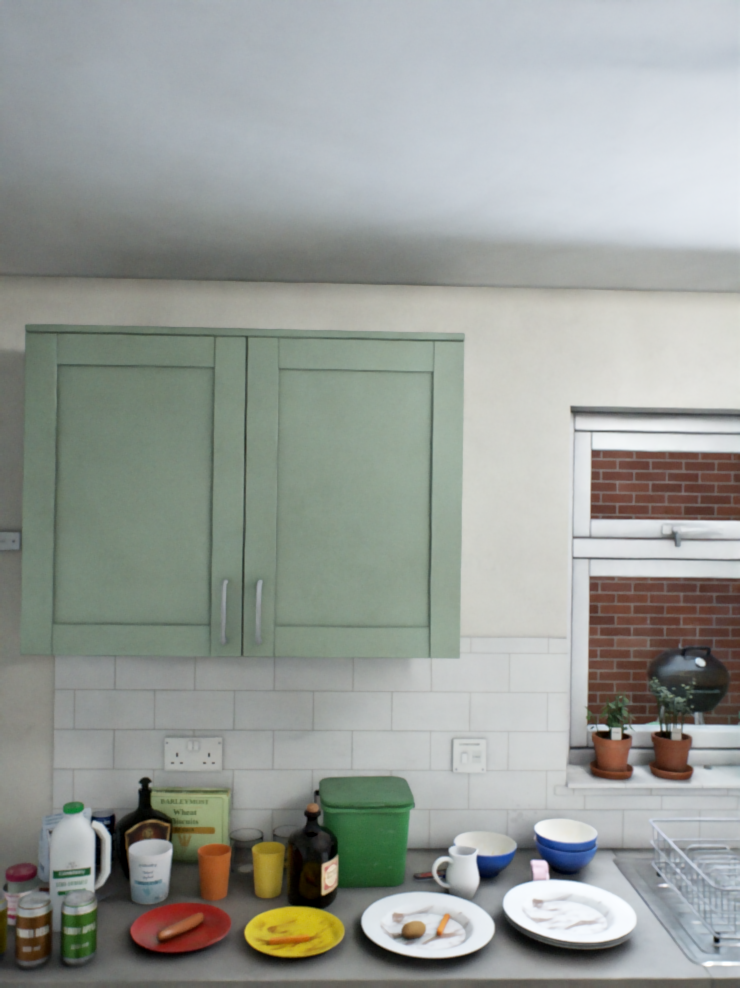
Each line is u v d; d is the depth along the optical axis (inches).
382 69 43.48
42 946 63.55
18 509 85.43
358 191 60.69
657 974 64.01
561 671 87.02
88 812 80.65
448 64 42.88
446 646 74.61
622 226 67.49
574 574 93.58
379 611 74.69
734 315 88.05
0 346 85.42
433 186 59.51
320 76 44.29
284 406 74.46
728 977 63.82
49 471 73.46
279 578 74.39
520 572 87.19
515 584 87.16
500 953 66.67
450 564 74.65
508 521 87.16
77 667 85.31
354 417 74.67
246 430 74.10
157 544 74.03
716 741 94.07
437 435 74.64
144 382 74.04
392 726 86.40
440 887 77.92
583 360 87.49
